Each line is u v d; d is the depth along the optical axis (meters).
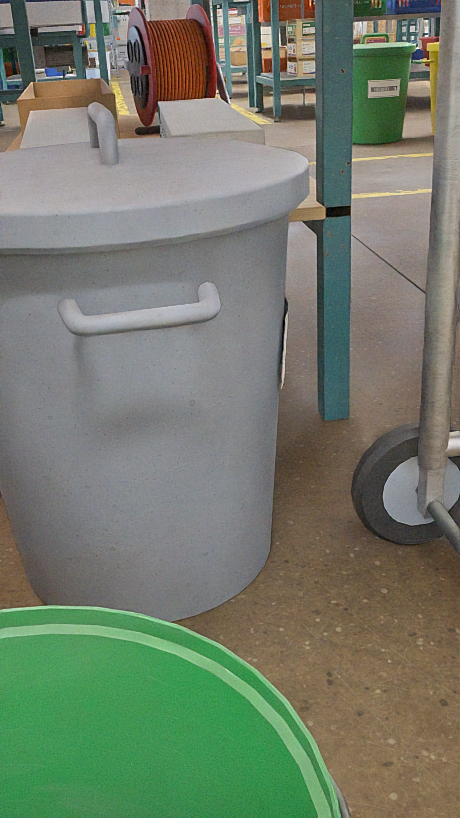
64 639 0.457
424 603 0.826
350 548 0.918
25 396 0.700
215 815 0.450
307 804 0.357
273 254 0.719
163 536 0.762
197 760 0.448
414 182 2.937
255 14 5.310
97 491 0.732
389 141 3.909
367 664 0.752
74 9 4.817
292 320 1.636
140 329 0.603
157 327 0.606
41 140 1.141
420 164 3.289
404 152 3.605
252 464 0.793
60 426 0.703
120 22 14.084
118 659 0.454
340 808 0.357
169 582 0.790
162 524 0.755
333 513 0.985
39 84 2.276
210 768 0.443
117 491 0.731
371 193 2.789
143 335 0.660
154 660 0.445
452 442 0.823
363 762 0.652
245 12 8.225
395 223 2.364
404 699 0.711
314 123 4.831
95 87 2.306
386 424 1.195
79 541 0.767
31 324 0.658
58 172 0.678
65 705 0.471
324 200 1.075
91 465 0.718
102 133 0.687
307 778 0.359
